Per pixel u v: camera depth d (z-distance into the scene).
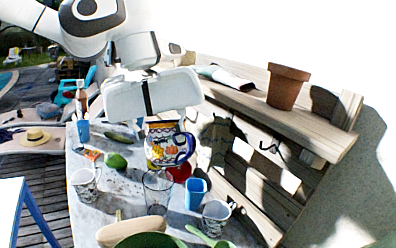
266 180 0.453
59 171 1.695
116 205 0.539
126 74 1.701
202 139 0.533
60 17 0.216
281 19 0.419
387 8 0.211
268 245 0.455
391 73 0.239
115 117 0.347
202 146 0.547
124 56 0.291
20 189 0.514
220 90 0.392
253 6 0.480
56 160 1.832
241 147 0.619
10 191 0.489
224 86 0.442
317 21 0.343
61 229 1.143
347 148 0.222
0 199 0.444
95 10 0.227
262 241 0.473
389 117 0.256
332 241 0.369
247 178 0.501
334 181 0.369
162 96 0.329
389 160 0.261
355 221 0.322
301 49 0.395
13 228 0.389
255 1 0.469
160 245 0.374
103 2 0.230
